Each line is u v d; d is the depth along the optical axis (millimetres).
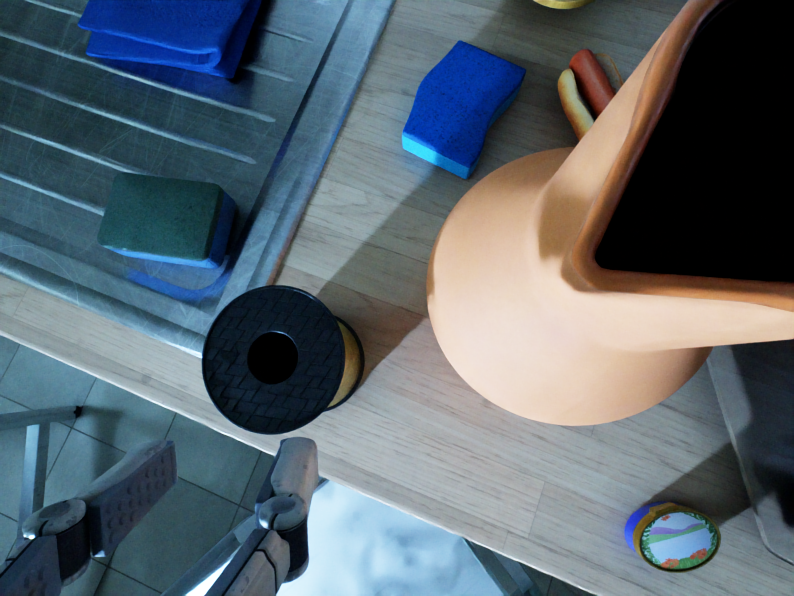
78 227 351
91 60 381
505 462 290
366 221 331
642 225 248
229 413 210
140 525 1153
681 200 185
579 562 275
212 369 214
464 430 296
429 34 362
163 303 326
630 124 82
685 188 162
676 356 158
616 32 350
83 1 398
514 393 193
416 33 363
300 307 218
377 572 458
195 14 360
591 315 132
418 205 331
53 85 381
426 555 459
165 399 314
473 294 187
